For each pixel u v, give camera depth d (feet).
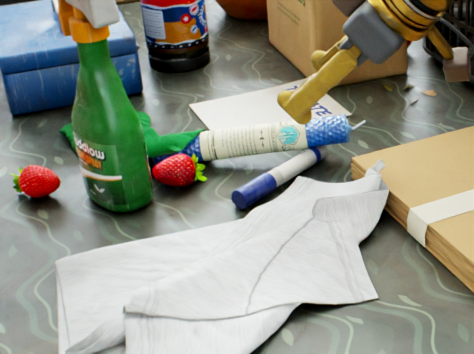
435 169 2.655
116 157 2.436
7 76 3.075
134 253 2.310
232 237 2.400
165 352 1.962
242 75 3.543
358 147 2.962
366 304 2.173
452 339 2.054
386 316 2.128
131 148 2.457
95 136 2.416
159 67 3.558
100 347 1.947
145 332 1.997
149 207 2.583
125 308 2.019
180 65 3.545
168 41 3.482
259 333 2.008
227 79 3.505
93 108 2.400
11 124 3.103
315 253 2.291
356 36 2.307
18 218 2.514
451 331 2.081
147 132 2.755
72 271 2.231
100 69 2.383
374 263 2.336
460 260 2.253
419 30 2.331
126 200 2.513
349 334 2.064
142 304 2.033
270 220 2.457
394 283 2.255
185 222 2.510
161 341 1.991
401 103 3.302
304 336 2.056
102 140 2.412
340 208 2.469
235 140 2.768
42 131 3.051
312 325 2.095
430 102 3.311
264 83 3.468
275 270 2.232
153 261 2.292
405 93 3.392
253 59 3.709
